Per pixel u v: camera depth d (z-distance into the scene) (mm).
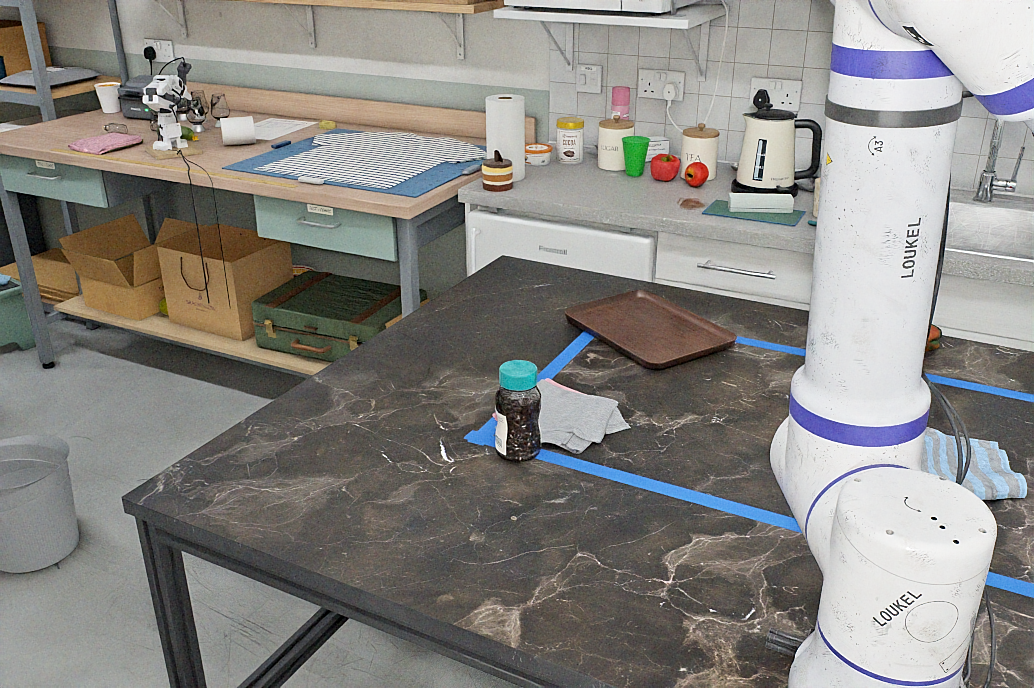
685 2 2618
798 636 1236
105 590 2525
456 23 3172
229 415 3368
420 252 3618
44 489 2524
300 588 1446
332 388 1903
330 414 1808
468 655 1317
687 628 1279
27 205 4474
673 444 1704
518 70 3149
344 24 3385
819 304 1077
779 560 1408
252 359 3312
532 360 2013
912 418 1079
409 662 2284
